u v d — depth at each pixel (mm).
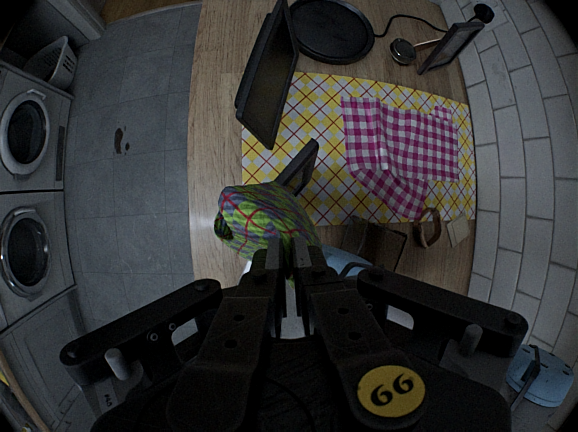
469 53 394
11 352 466
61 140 1044
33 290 754
